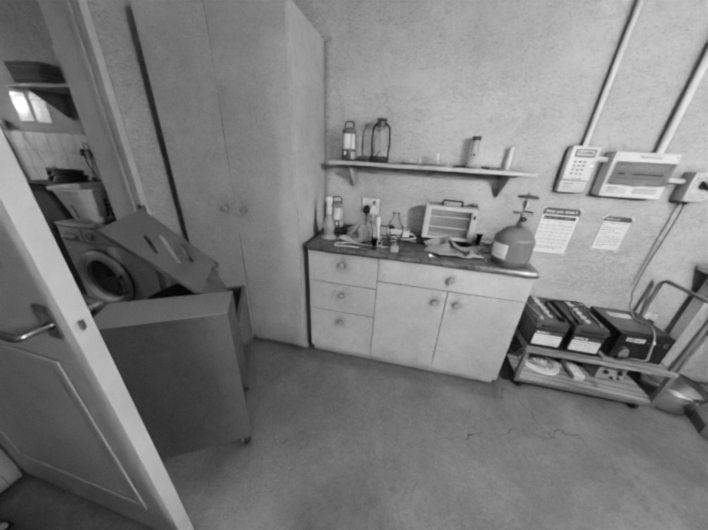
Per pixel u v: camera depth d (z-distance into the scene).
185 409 1.070
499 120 1.487
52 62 1.919
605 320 1.600
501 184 1.578
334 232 1.772
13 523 0.928
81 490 1.026
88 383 0.617
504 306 1.450
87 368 0.587
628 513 1.124
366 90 1.566
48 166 2.328
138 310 0.935
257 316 1.852
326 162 1.791
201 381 1.038
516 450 1.346
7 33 1.901
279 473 1.192
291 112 1.253
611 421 1.530
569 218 1.612
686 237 1.525
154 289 1.738
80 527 0.991
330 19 1.463
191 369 1.001
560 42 1.303
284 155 1.339
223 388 1.088
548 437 1.419
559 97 1.390
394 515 1.075
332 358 1.879
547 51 1.327
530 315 1.614
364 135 1.670
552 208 1.610
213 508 1.065
